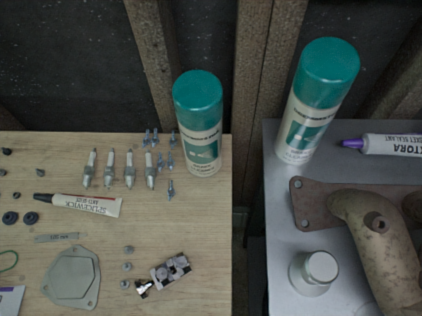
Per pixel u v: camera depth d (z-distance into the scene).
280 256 0.554
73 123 0.915
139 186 0.667
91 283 0.598
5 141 0.711
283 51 0.521
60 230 0.639
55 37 0.642
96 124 0.917
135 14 0.471
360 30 0.610
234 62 0.614
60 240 0.630
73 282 0.598
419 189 0.554
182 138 0.565
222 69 0.706
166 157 0.689
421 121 0.638
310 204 0.559
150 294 0.594
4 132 0.718
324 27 0.605
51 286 0.600
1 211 0.656
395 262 0.446
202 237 0.628
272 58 0.535
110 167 0.665
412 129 0.633
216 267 0.608
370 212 0.458
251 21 0.473
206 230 0.632
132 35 0.631
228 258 0.613
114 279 0.605
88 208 0.641
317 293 0.512
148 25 0.487
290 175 0.605
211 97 0.473
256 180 0.976
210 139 0.544
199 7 0.571
